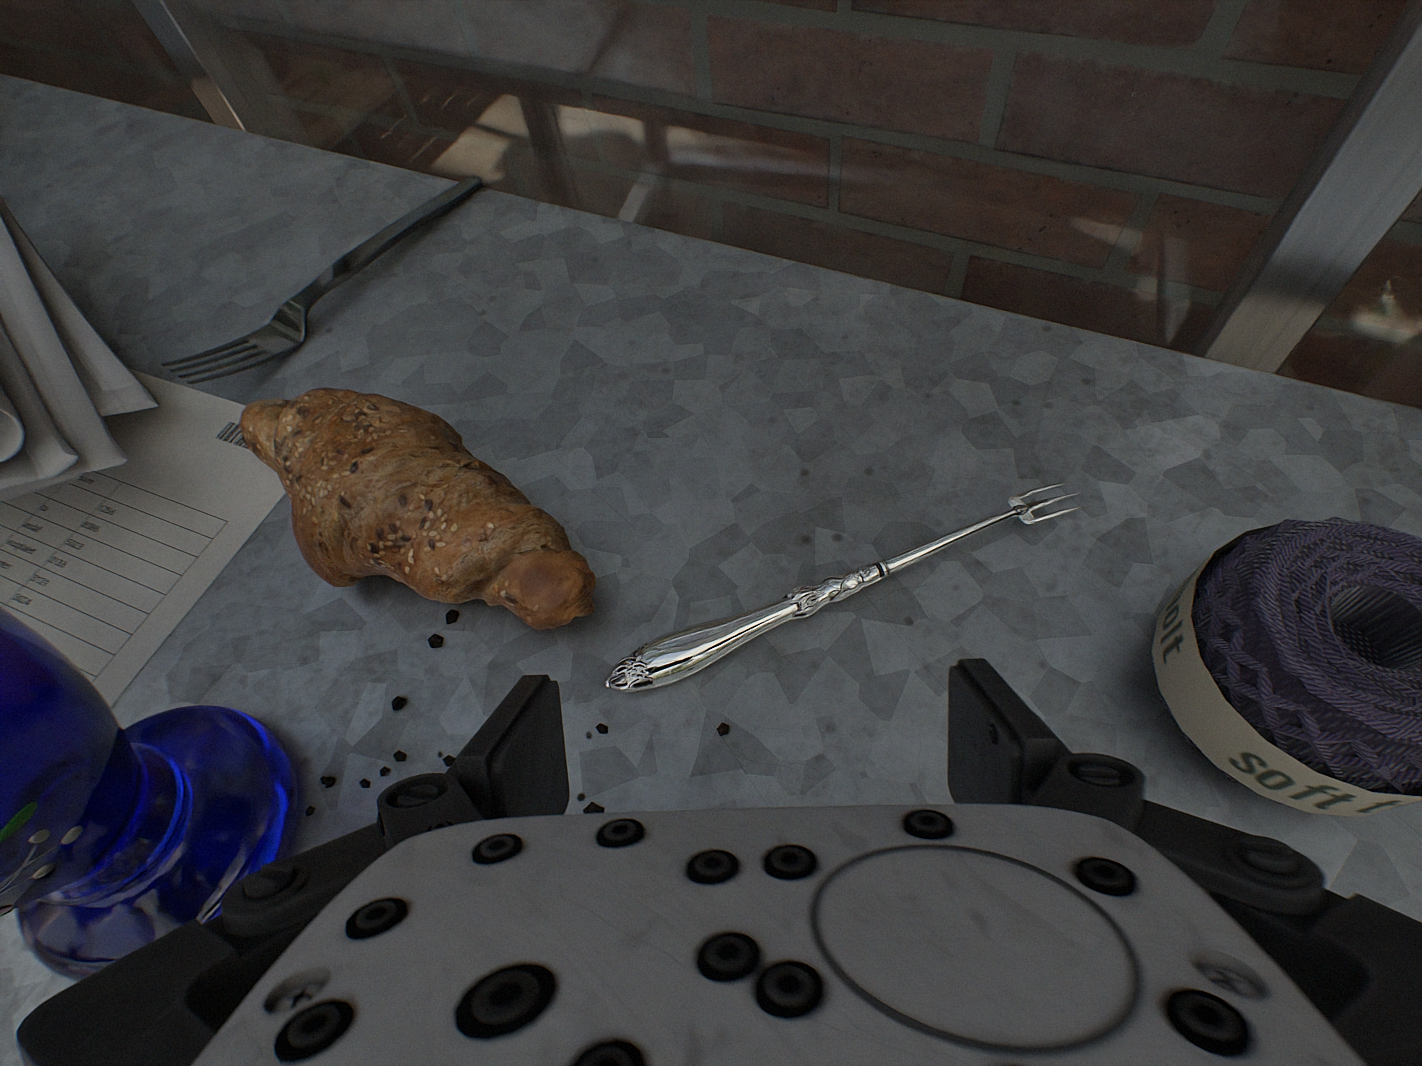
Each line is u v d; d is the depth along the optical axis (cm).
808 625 23.9
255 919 9.7
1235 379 27.5
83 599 26.9
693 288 32.6
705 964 6.3
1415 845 19.3
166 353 33.4
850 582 23.6
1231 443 26.1
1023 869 7.7
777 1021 5.7
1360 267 26.7
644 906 7.2
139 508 28.8
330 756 23.1
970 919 6.8
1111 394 27.6
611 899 7.4
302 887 10.2
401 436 23.6
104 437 26.4
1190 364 28.0
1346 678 16.4
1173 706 19.9
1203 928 6.8
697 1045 5.5
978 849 8.0
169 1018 8.3
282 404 27.3
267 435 26.6
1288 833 19.7
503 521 22.7
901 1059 5.3
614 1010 5.9
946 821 8.6
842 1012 5.7
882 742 21.8
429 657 24.5
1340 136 24.3
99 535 28.3
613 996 6.0
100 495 29.4
